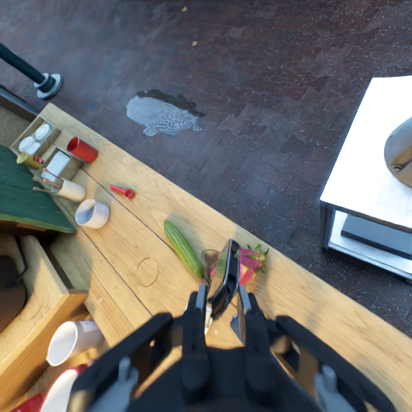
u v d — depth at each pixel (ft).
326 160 4.890
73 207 2.678
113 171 2.630
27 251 2.285
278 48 6.652
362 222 3.479
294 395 0.313
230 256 0.735
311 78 5.811
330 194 2.049
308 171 4.958
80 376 0.335
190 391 0.287
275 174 5.230
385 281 3.766
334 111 5.232
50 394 1.757
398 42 5.253
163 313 0.476
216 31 8.151
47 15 15.352
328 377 0.344
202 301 0.542
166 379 0.328
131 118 8.238
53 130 3.386
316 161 4.970
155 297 1.843
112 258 2.165
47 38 14.396
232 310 1.579
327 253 4.248
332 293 1.390
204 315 0.519
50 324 1.959
